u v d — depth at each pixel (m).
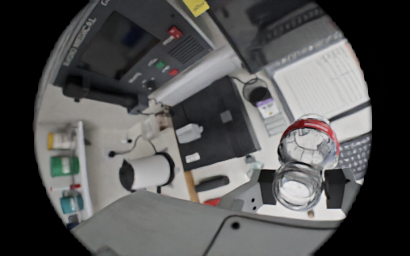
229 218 0.056
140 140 0.905
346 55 0.385
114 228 0.064
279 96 0.508
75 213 0.581
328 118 0.425
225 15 0.202
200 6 0.180
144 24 0.249
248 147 0.462
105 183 0.760
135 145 0.929
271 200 0.085
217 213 0.060
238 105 0.490
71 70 0.285
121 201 0.084
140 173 0.594
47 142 0.558
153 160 0.679
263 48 0.296
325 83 0.421
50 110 0.526
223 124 0.513
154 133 0.775
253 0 0.186
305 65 0.455
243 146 0.470
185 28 0.282
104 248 0.054
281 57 0.346
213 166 0.628
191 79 0.559
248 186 0.084
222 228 0.052
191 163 0.571
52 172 0.503
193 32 0.297
